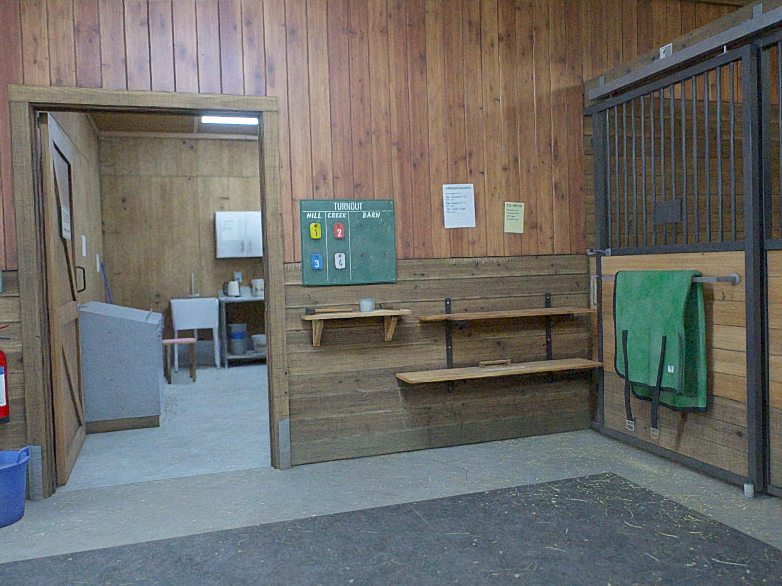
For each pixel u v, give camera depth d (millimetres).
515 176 4423
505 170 4399
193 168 8508
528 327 4476
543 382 4522
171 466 4094
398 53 4152
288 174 3955
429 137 4229
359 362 4116
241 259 8718
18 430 3539
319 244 4006
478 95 4327
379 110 4122
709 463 3520
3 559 2817
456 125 4283
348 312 3964
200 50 3785
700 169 4893
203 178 8549
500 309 4410
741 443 3313
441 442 4299
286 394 3960
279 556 2758
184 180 8477
